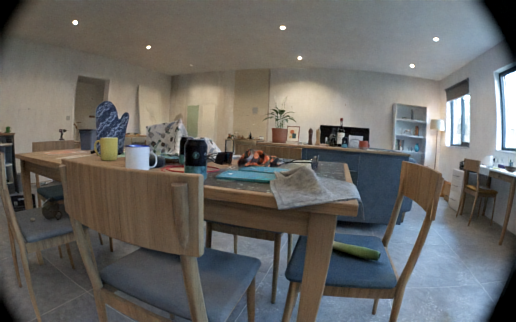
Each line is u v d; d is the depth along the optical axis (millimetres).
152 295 580
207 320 487
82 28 2876
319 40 3797
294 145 2400
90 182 453
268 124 6126
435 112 4713
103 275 628
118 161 957
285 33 3656
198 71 6464
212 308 558
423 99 4793
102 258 1496
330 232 522
